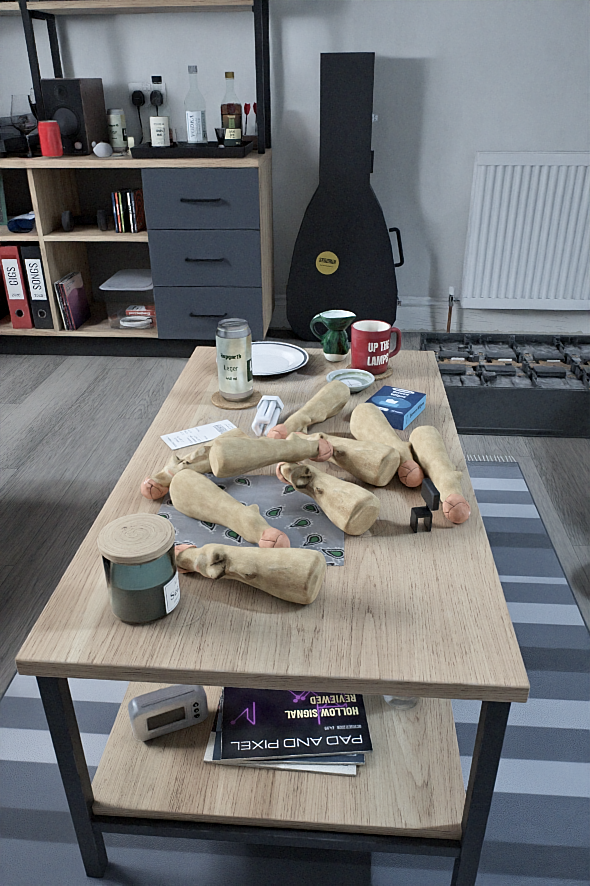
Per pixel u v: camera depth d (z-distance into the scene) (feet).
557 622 4.601
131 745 3.244
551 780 3.567
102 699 4.063
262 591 2.791
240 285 8.343
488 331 9.844
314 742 3.193
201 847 3.272
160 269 8.328
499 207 8.820
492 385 7.063
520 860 3.202
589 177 8.568
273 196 9.279
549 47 8.235
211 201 7.810
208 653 2.493
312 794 3.014
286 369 4.762
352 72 8.015
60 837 3.320
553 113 8.558
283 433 3.812
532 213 8.817
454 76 8.456
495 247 9.064
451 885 3.065
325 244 8.954
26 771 3.641
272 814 2.933
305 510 3.305
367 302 9.266
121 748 3.230
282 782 3.067
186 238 8.131
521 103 8.534
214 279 8.333
